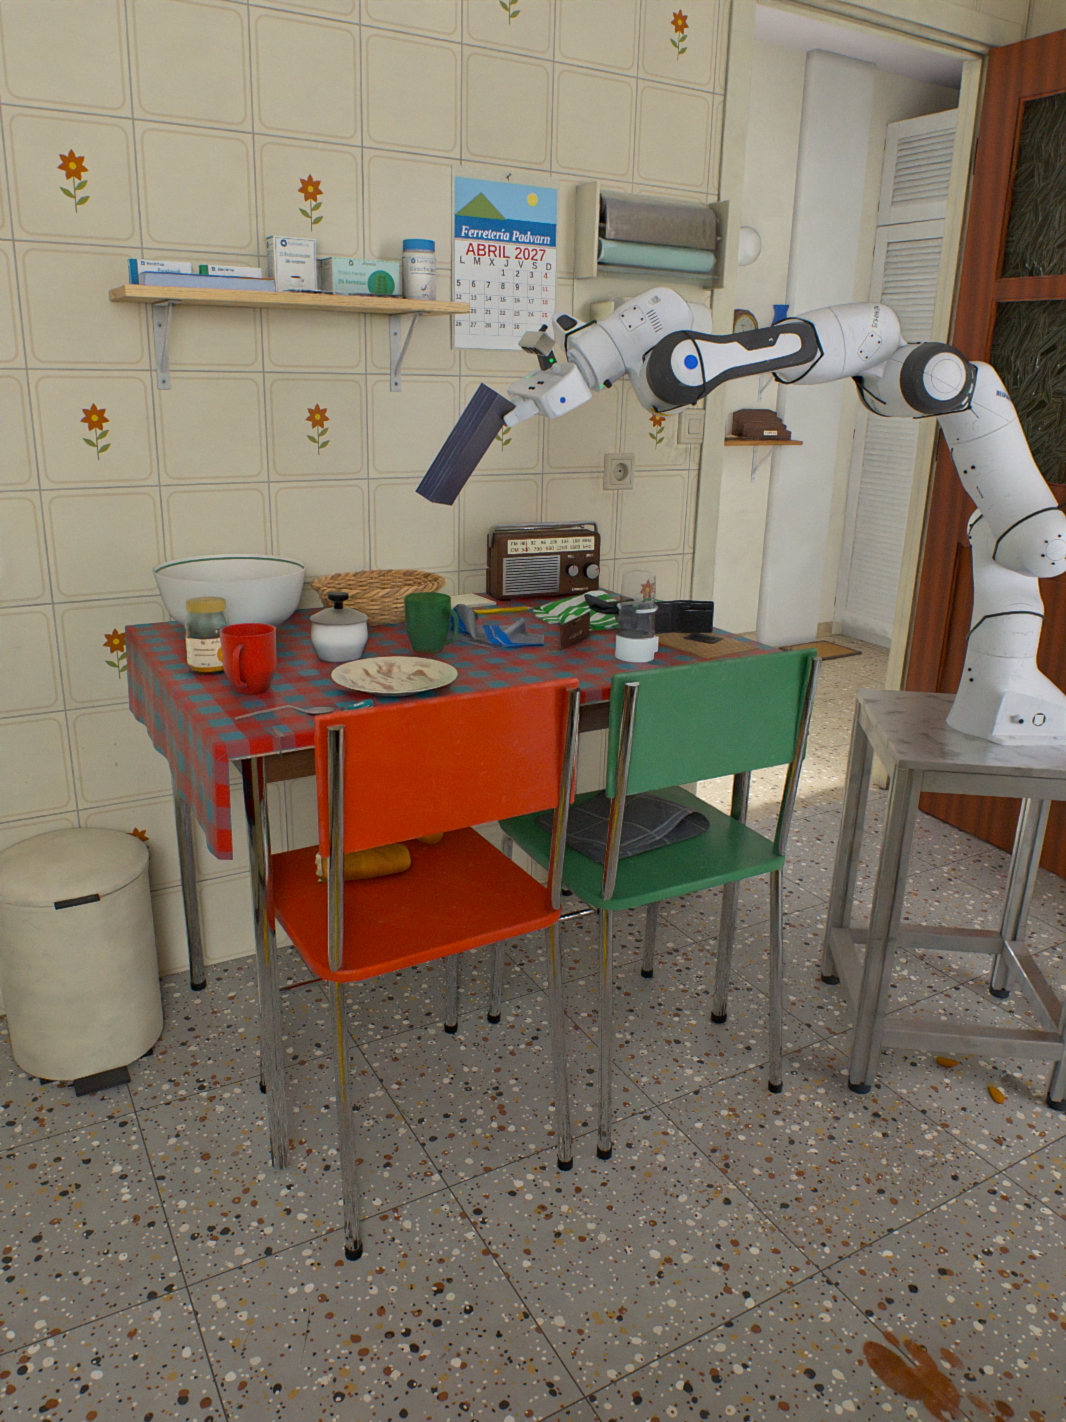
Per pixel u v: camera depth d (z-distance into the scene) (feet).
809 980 7.101
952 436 5.307
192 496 6.158
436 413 6.783
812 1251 4.866
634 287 7.229
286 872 5.296
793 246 14.136
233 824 6.880
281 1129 5.135
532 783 4.675
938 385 4.897
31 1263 4.661
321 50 5.810
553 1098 5.878
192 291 5.332
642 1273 4.726
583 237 6.818
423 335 6.589
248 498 6.328
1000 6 8.193
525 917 4.927
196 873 6.846
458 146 6.356
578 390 4.716
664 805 5.877
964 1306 4.576
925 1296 4.626
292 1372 4.195
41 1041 5.743
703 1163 5.409
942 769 5.309
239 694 4.913
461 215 6.477
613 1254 4.828
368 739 4.179
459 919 4.892
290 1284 4.612
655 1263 4.783
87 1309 4.442
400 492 6.813
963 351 8.846
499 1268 4.734
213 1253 4.761
